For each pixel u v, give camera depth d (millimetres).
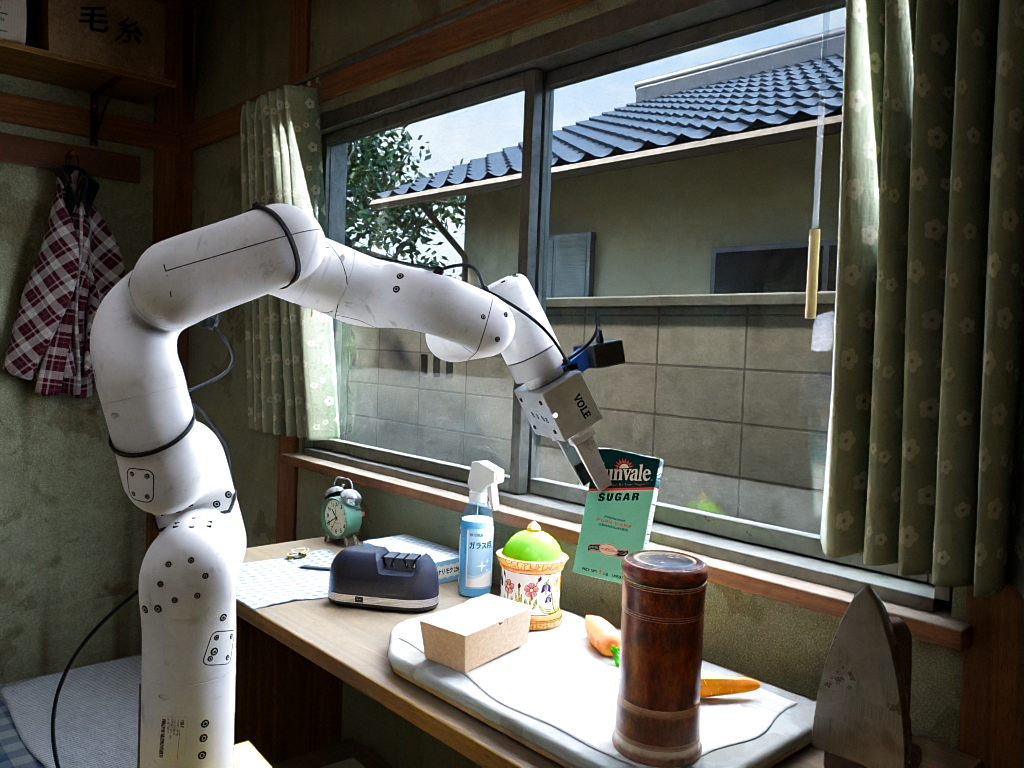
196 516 908
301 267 850
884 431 1045
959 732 1032
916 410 1011
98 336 847
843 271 1060
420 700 1112
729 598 1289
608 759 908
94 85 2631
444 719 1059
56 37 2387
